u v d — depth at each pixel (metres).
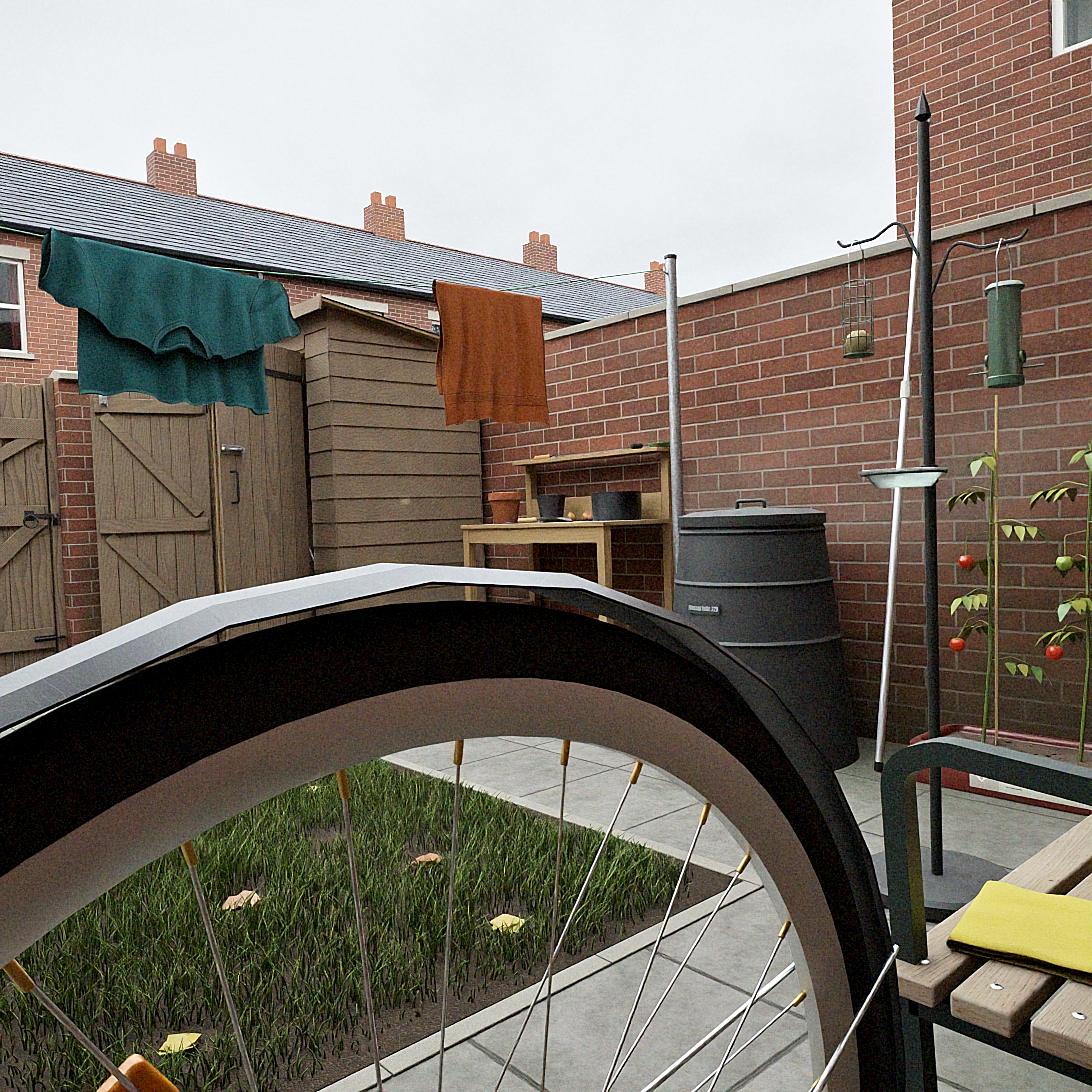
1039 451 2.921
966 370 3.080
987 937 0.925
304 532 4.579
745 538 3.045
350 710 0.319
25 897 0.252
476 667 0.352
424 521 4.785
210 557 5.547
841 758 3.046
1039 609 2.945
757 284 3.669
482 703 0.359
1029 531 2.740
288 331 2.592
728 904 2.013
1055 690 2.921
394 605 0.342
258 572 4.233
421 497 4.772
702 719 0.447
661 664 0.425
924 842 2.348
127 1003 1.597
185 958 1.841
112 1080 0.279
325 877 2.085
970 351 3.067
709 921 0.487
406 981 1.695
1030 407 2.934
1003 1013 0.814
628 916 1.962
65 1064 1.455
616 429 4.317
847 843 0.564
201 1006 1.604
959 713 3.158
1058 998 0.832
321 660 0.307
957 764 0.859
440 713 0.346
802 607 3.032
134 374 2.293
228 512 4.046
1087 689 2.645
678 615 0.434
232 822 2.593
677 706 0.435
